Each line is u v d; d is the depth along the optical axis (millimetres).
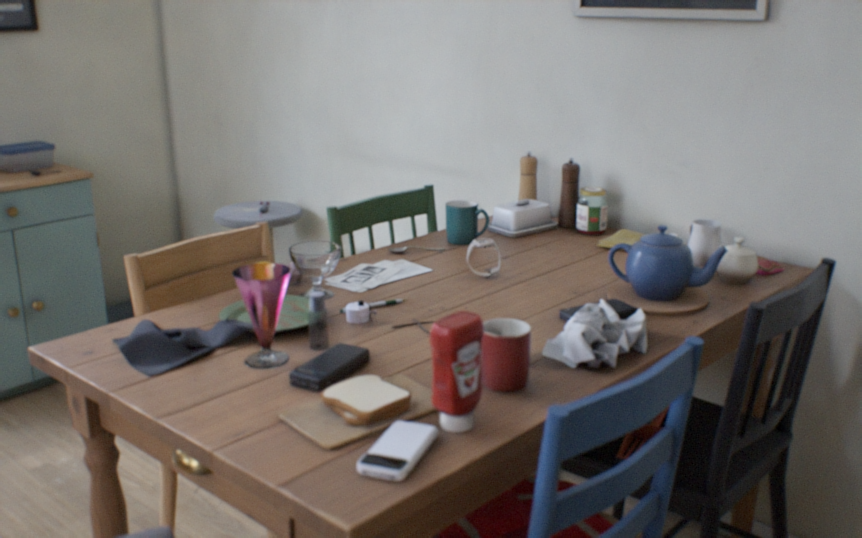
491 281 2003
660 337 1687
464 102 2694
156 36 3681
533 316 1795
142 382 1514
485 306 1852
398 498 1171
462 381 1314
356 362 1550
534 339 1681
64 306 3244
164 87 3751
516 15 2501
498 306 1851
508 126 2602
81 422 1675
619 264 2116
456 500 1363
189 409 1417
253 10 3268
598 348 1579
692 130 2223
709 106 2181
